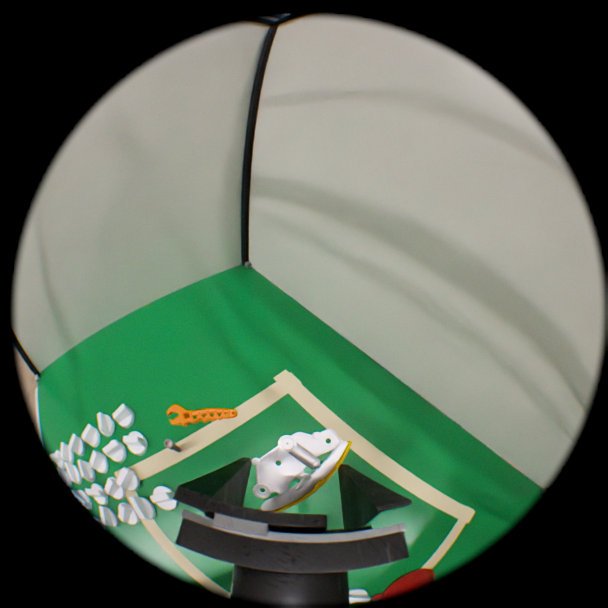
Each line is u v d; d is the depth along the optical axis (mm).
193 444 297
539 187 116
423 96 168
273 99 351
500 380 273
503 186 168
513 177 147
